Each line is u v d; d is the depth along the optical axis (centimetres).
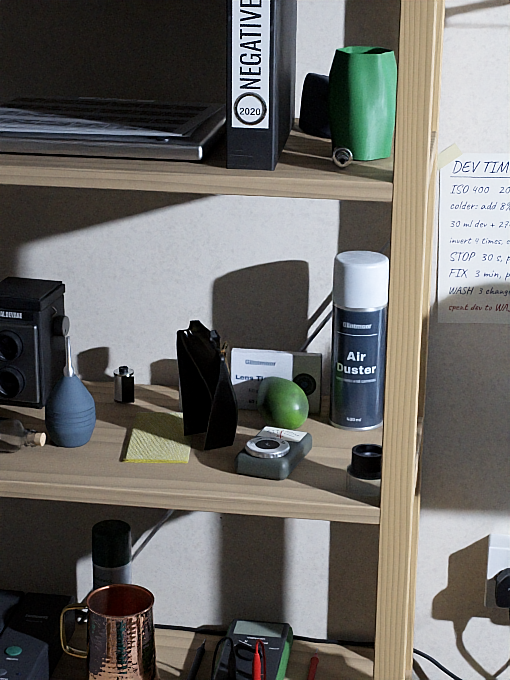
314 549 201.2
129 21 182.6
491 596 195.2
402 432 158.9
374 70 156.5
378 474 164.4
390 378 157.2
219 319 193.0
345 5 178.3
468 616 201.0
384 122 158.3
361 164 158.4
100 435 180.0
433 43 145.8
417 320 154.8
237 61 152.1
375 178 152.4
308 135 172.3
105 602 192.4
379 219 185.8
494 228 184.0
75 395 174.5
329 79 159.3
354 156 159.6
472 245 185.0
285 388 179.7
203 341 176.2
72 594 208.8
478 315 187.6
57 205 191.3
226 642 197.0
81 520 205.0
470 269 186.0
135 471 170.3
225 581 204.7
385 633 166.6
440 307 187.9
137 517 203.6
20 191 191.5
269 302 191.3
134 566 206.0
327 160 160.0
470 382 190.7
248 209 187.8
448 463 194.6
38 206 191.8
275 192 152.8
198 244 190.2
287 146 166.5
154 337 195.1
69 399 174.3
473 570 198.8
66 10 183.3
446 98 180.0
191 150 156.7
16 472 169.8
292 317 191.4
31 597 203.6
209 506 164.9
